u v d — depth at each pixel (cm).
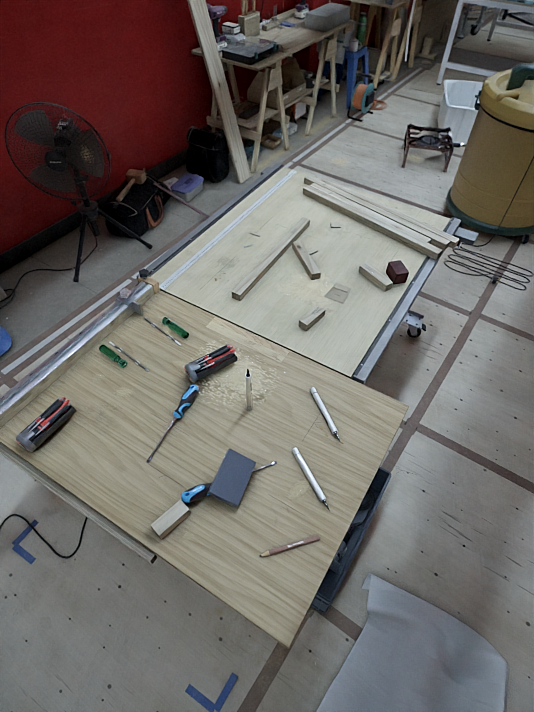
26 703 145.6
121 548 176.6
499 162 268.3
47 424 123.1
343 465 121.8
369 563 173.9
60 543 177.5
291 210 200.3
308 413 132.3
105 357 145.1
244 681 149.8
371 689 147.6
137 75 298.3
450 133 369.5
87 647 155.5
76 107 273.6
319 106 448.1
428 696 141.6
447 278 282.2
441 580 170.3
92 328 148.4
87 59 266.0
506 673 138.1
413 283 169.0
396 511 187.1
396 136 407.4
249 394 126.5
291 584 102.8
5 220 268.8
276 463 121.8
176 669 151.8
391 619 156.2
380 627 158.4
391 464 200.6
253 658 154.0
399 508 187.9
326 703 143.7
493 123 261.2
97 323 149.5
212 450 124.3
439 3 523.1
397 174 364.0
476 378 232.0
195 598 165.6
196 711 144.7
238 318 157.0
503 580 170.5
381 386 228.1
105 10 261.8
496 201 283.1
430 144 354.3
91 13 256.0
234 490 113.1
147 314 157.8
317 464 121.9
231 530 110.4
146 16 284.7
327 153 385.5
